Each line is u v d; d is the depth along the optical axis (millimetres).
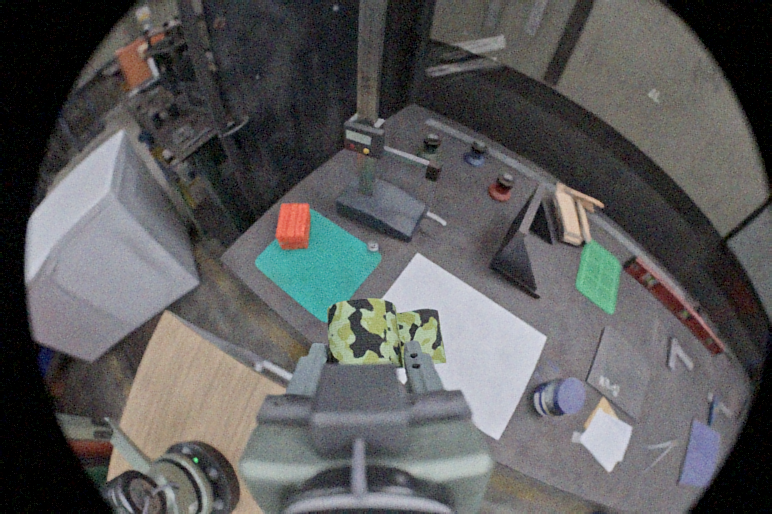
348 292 458
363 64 281
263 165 711
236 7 297
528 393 408
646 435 364
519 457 354
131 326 1024
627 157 528
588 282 524
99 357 921
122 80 1369
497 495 947
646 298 531
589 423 380
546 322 473
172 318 460
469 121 772
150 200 926
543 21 380
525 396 405
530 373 424
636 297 528
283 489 67
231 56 388
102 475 376
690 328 499
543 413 372
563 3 316
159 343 429
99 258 653
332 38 580
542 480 333
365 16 221
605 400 402
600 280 531
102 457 393
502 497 941
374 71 286
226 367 439
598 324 482
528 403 400
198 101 675
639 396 403
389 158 626
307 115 704
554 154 681
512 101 636
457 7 456
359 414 75
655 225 587
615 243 600
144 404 359
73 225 471
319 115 762
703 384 420
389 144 652
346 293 457
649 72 309
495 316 468
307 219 484
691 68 221
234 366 443
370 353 178
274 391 435
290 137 710
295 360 1172
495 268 503
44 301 445
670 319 511
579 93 469
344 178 581
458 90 705
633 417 381
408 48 874
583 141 590
